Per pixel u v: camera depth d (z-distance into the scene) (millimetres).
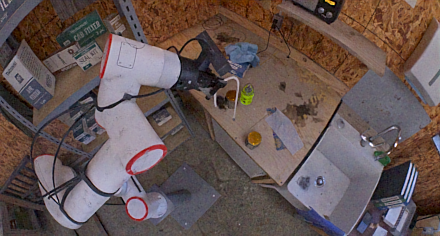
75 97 486
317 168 934
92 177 188
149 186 1318
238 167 1454
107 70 209
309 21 659
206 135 1670
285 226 1049
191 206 1211
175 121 1250
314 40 900
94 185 185
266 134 786
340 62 821
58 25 605
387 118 654
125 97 242
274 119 833
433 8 183
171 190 1300
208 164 1479
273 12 1037
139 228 1025
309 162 969
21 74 289
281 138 765
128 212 473
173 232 1043
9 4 133
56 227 630
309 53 985
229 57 1052
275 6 993
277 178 647
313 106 871
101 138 752
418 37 336
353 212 528
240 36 1269
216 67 304
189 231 1061
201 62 342
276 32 1122
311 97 909
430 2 188
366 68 564
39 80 382
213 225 1105
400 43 449
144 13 1002
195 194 1284
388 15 449
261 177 1035
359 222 474
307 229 987
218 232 1060
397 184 399
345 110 883
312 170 930
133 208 488
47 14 511
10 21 149
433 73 249
